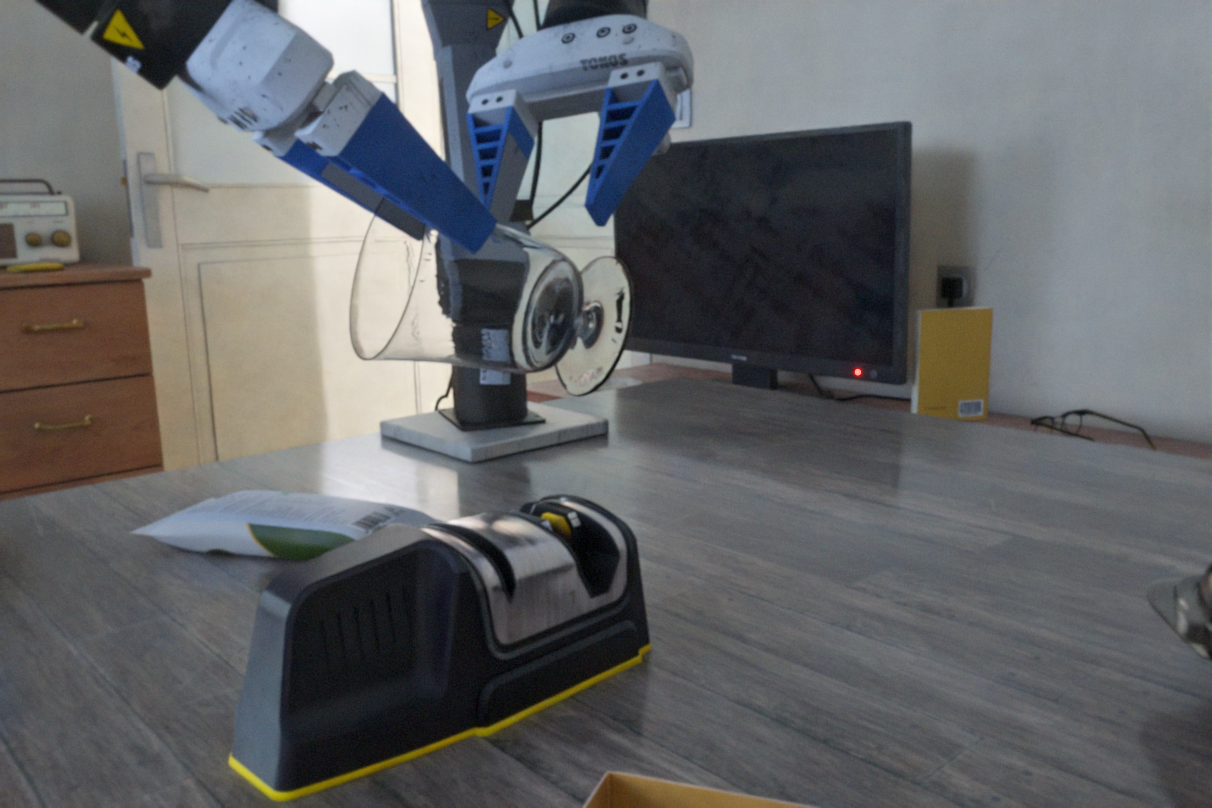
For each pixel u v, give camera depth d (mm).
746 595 552
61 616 542
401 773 386
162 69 379
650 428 957
